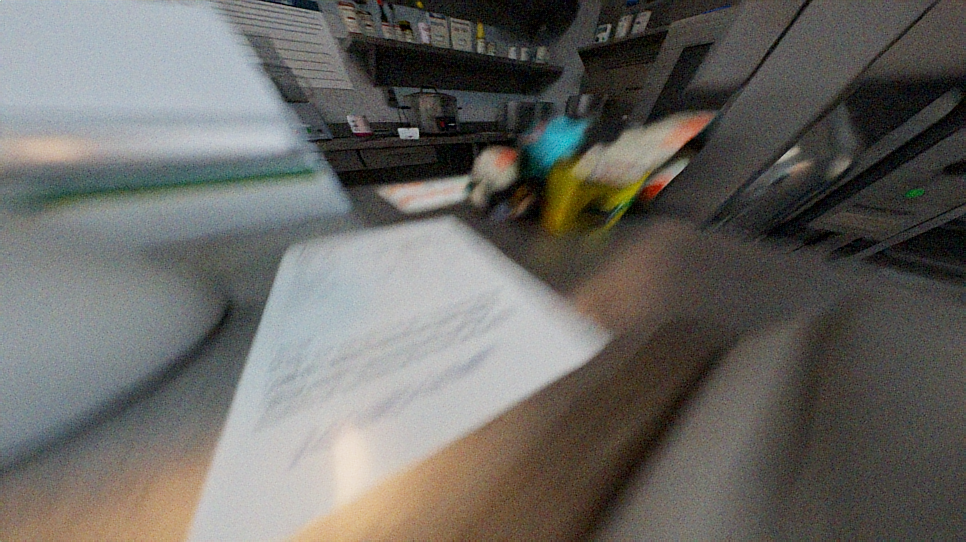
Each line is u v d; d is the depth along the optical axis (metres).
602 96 1.405
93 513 0.058
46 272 0.066
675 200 0.242
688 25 0.667
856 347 0.050
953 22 0.108
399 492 0.061
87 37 0.166
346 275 0.144
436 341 0.101
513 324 0.109
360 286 0.135
